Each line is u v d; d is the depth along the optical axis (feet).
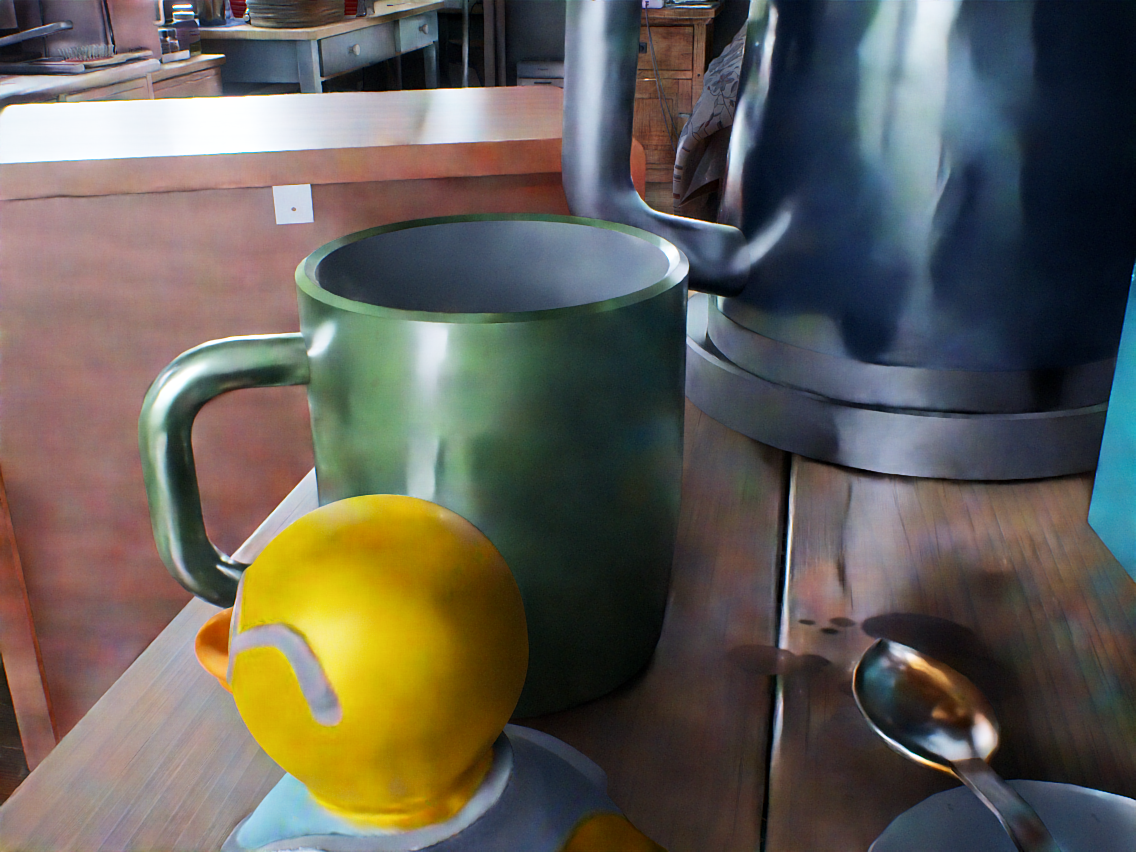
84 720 0.867
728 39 16.199
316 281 0.804
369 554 0.511
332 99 5.384
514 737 0.654
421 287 0.961
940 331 1.190
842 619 0.975
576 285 0.965
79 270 4.314
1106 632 0.959
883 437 1.207
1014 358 1.195
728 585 1.032
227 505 4.782
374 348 0.743
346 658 0.493
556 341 0.731
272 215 4.376
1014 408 1.214
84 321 4.388
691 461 1.265
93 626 4.869
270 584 0.516
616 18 1.163
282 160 4.245
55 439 4.537
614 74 1.184
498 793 0.567
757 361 1.322
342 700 0.494
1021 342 1.189
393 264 0.939
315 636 0.496
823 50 1.181
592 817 0.604
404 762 0.509
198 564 0.840
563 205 4.581
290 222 4.335
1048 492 1.190
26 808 0.782
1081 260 1.175
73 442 4.556
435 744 0.510
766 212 1.274
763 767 0.818
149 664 0.931
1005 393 1.207
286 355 0.806
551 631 0.817
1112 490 1.071
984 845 0.714
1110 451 1.075
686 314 0.835
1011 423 1.178
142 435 0.800
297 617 0.500
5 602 4.682
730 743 0.836
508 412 0.742
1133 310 1.029
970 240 1.159
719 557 1.076
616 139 1.213
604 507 0.793
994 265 1.164
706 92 9.941
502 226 0.961
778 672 0.908
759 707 0.874
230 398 4.613
